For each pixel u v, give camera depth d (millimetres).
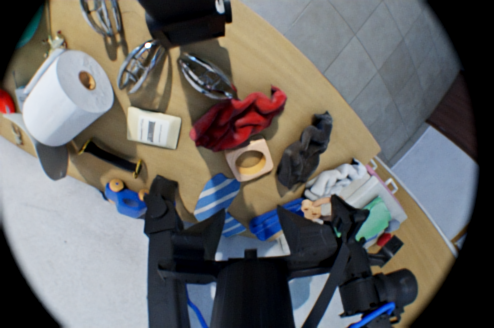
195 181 419
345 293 187
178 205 463
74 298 206
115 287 278
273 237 639
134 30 222
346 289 189
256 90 310
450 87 1272
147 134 314
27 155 307
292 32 965
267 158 372
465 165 990
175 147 351
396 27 926
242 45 262
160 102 299
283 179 375
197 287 390
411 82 1222
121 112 297
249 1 838
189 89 294
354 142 412
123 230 385
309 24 938
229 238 580
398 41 995
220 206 478
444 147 1256
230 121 310
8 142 273
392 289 155
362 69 1137
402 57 1077
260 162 403
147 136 316
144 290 311
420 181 1418
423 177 1400
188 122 330
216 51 263
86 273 258
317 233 135
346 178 433
